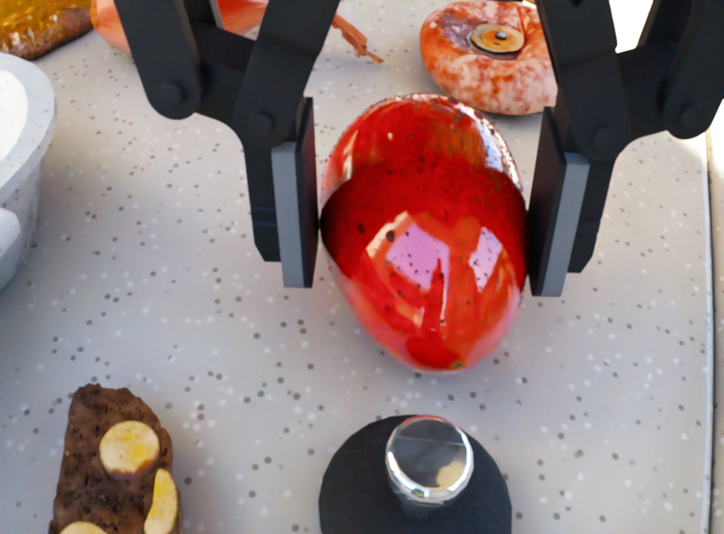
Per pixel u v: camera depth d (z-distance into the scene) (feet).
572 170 0.468
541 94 0.815
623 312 0.662
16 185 0.540
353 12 1.003
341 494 0.489
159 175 0.742
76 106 0.817
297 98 0.444
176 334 0.609
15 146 0.555
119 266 0.655
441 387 0.593
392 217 0.512
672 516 0.523
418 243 0.500
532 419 0.578
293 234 0.517
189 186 0.734
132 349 0.594
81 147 0.766
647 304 0.671
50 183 0.724
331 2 0.386
